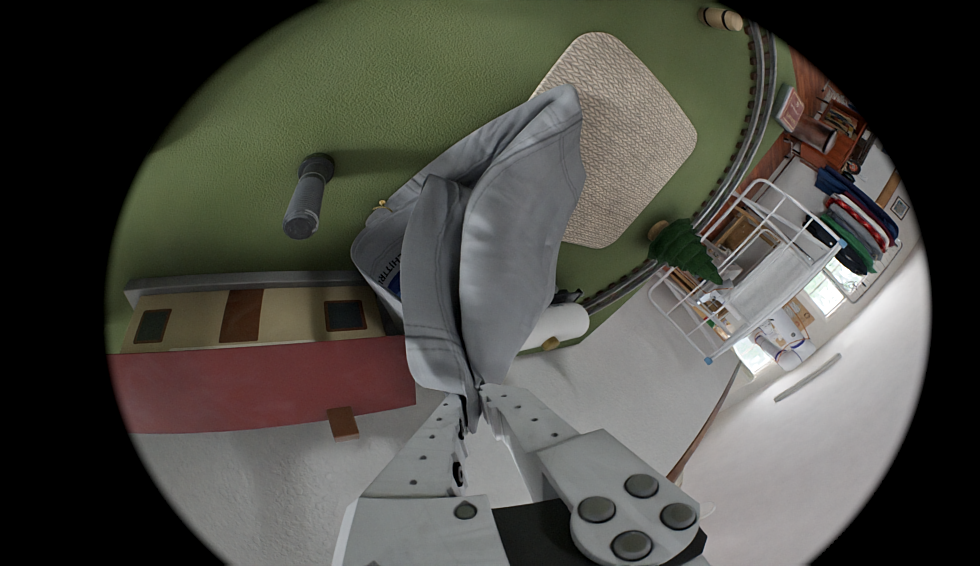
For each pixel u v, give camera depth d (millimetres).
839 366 1768
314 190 72
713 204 285
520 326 131
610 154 168
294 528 137
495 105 111
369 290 165
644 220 270
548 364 499
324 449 224
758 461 1636
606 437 54
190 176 54
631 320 820
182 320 76
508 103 112
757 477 1403
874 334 1408
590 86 112
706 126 171
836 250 342
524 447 64
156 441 91
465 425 93
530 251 147
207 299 93
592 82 110
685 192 254
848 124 705
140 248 51
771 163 1566
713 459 2417
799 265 564
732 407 3894
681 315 1146
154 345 57
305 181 73
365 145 101
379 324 150
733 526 1005
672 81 120
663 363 712
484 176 111
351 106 80
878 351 1156
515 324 126
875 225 813
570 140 125
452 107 103
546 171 133
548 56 90
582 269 302
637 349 699
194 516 70
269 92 51
